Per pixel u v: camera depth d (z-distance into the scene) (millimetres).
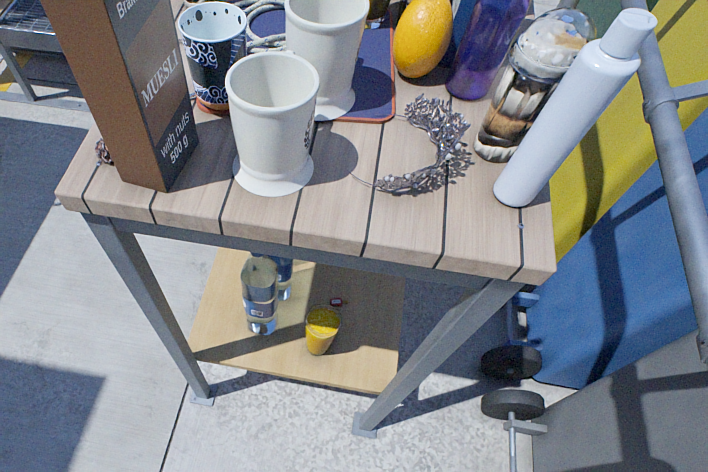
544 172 394
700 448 656
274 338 1031
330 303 1065
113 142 410
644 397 785
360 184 458
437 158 463
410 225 434
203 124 500
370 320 1049
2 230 1518
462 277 468
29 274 1436
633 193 915
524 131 427
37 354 1310
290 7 435
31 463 1171
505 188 427
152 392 1255
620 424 834
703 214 519
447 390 1248
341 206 445
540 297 1244
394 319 1050
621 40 296
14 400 1248
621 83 314
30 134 1727
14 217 1543
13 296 1400
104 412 1230
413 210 442
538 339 1212
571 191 1174
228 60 439
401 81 530
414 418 1214
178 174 464
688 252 512
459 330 568
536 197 448
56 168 1645
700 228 511
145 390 1257
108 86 350
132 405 1238
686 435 684
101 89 356
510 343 1189
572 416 991
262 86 420
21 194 1590
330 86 463
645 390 785
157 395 1250
